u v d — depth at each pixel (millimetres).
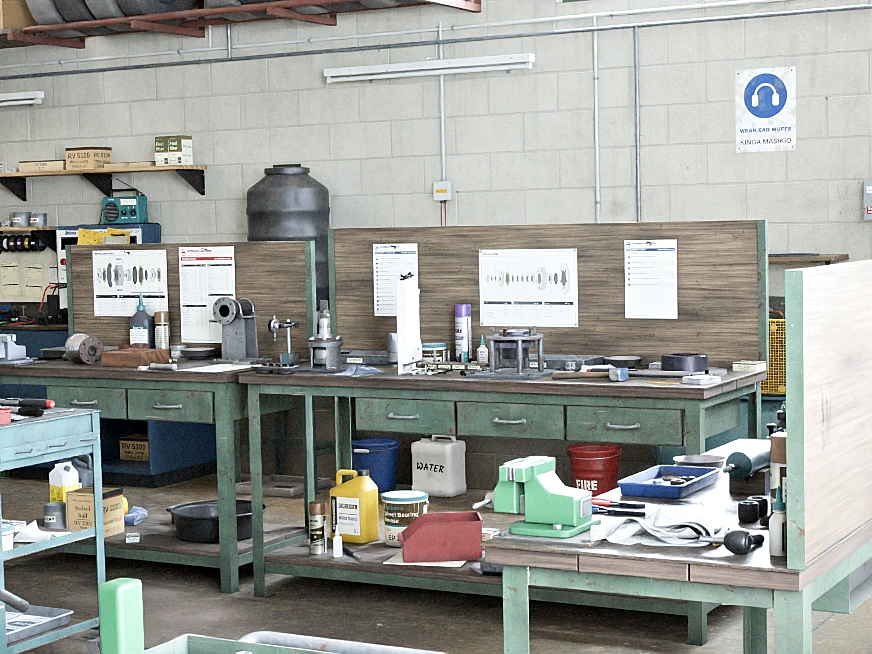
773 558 2818
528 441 8644
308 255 6873
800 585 2732
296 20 9152
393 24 8852
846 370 2977
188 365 6737
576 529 3027
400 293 6076
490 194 8645
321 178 9145
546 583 2990
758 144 7922
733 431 7606
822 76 7753
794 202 7861
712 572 2803
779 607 2775
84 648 5667
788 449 2719
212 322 7134
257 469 6347
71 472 7186
